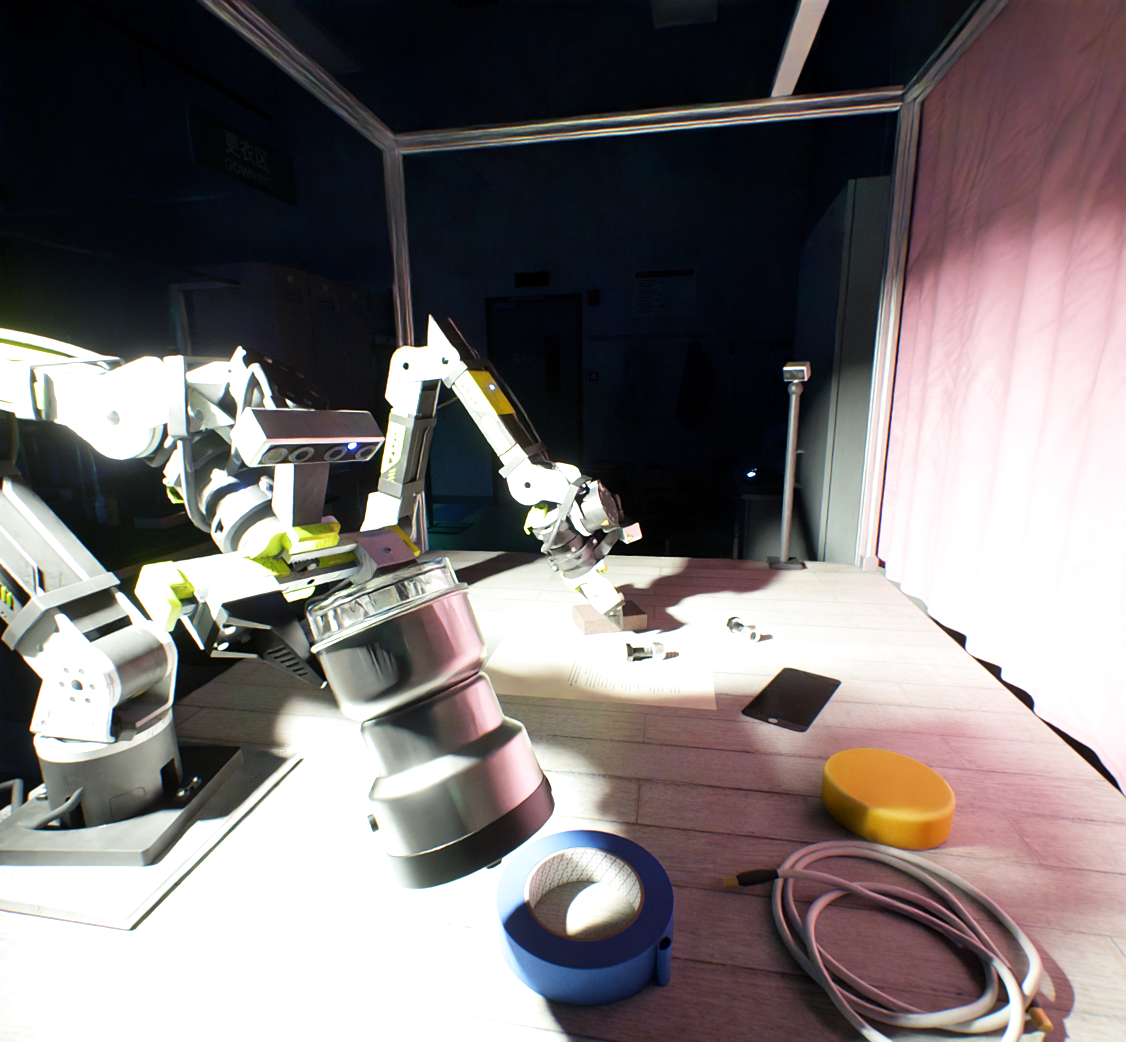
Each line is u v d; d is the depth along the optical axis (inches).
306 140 252.88
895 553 45.70
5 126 281.22
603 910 17.49
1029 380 29.28
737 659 33.32
